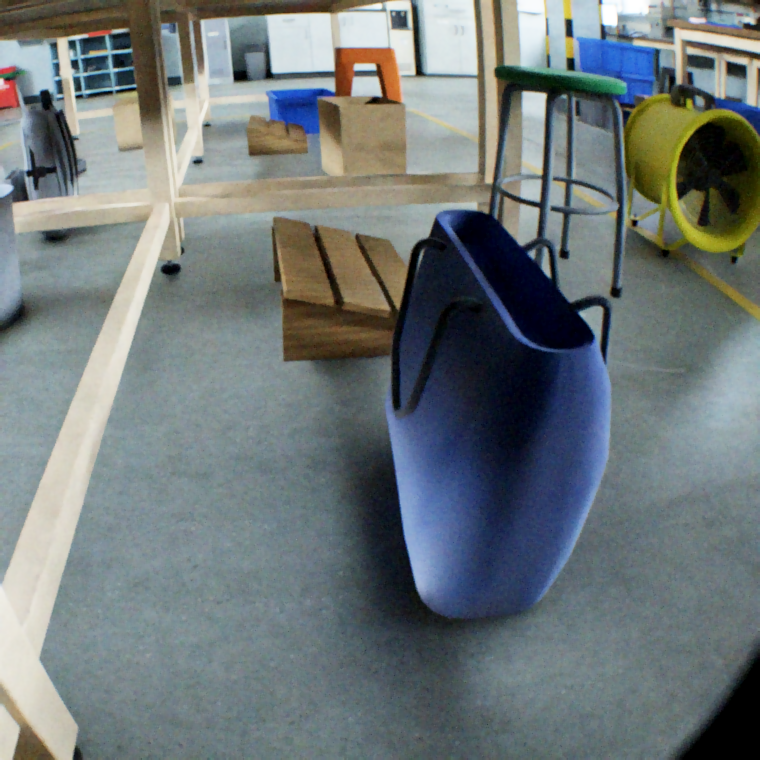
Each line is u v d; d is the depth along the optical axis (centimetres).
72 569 63.2
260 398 91.7
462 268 51.5
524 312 48.3
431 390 51.3
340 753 39.1
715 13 355.2
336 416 85.1
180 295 130.1
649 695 33.6
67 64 346.8
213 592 58.7
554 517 39.8
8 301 122.0
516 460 38.8
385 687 44.7
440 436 46.1
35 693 34.2
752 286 100.7
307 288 95.1
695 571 44.1
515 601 45.6
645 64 289.4
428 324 56.7
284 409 88.3
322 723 42.4
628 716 32.7
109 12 230.9
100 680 49.1
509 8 108.8
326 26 649.6
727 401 68.1
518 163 123.8
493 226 60.8
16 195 172.4
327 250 114.0
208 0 226.7
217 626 54.5
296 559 61.7
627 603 44.6
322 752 39.6
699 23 175.3
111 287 138.2
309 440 80.9
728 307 94.3
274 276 130.9
